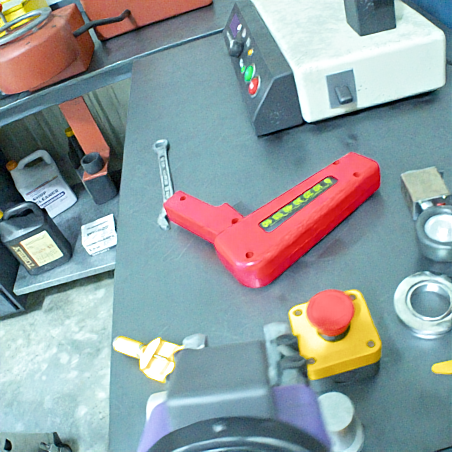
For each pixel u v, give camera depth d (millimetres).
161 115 832
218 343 471
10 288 1671
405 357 404
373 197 553
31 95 1108
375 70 619
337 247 515
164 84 920
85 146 1262
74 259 1704
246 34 776
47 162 1828
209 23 1105
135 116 857
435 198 489
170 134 776
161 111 842
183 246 582
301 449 118
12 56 883
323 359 373
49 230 1599
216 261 550
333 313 366
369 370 388
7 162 1892
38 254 1636
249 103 691
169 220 624
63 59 945
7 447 1147
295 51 646
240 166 664
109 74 1132
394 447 351
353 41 626
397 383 389
